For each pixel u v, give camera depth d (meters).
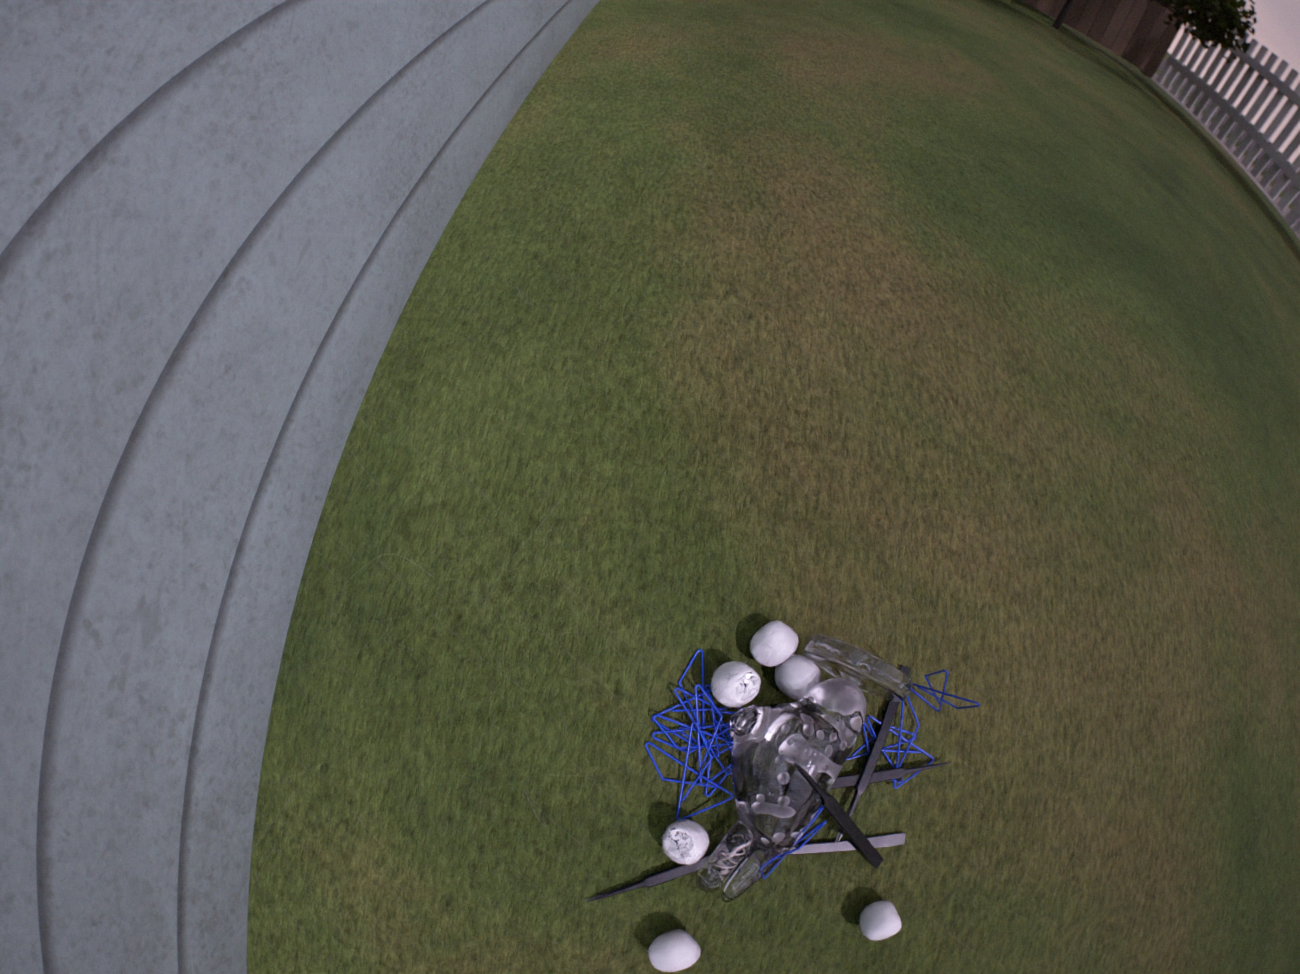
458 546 0.376
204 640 0.253
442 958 0.258
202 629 0.251
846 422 0.423
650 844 0.298
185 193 0.183
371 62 0.294
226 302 0.240
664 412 0.422
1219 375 0.497
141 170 0.149
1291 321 0.646
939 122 0.693
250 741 0.293
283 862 0.275
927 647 0.349
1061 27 1.882
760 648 0.330
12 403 0.114
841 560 0.375
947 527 0.387
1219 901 0.215
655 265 0.490
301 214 0.285
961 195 0.588
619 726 0.329
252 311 0.265
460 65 0.433
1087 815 0.285
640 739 0.326
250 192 0.231
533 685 0.338
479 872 0.286
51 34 0.065
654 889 0.285
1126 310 0.524
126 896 0.150
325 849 0.283
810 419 0.423
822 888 0.282
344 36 0.251
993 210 0.581
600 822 0.303
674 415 0.421
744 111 0.641
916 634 0.353
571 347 0.447
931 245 0.529
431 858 0.288
